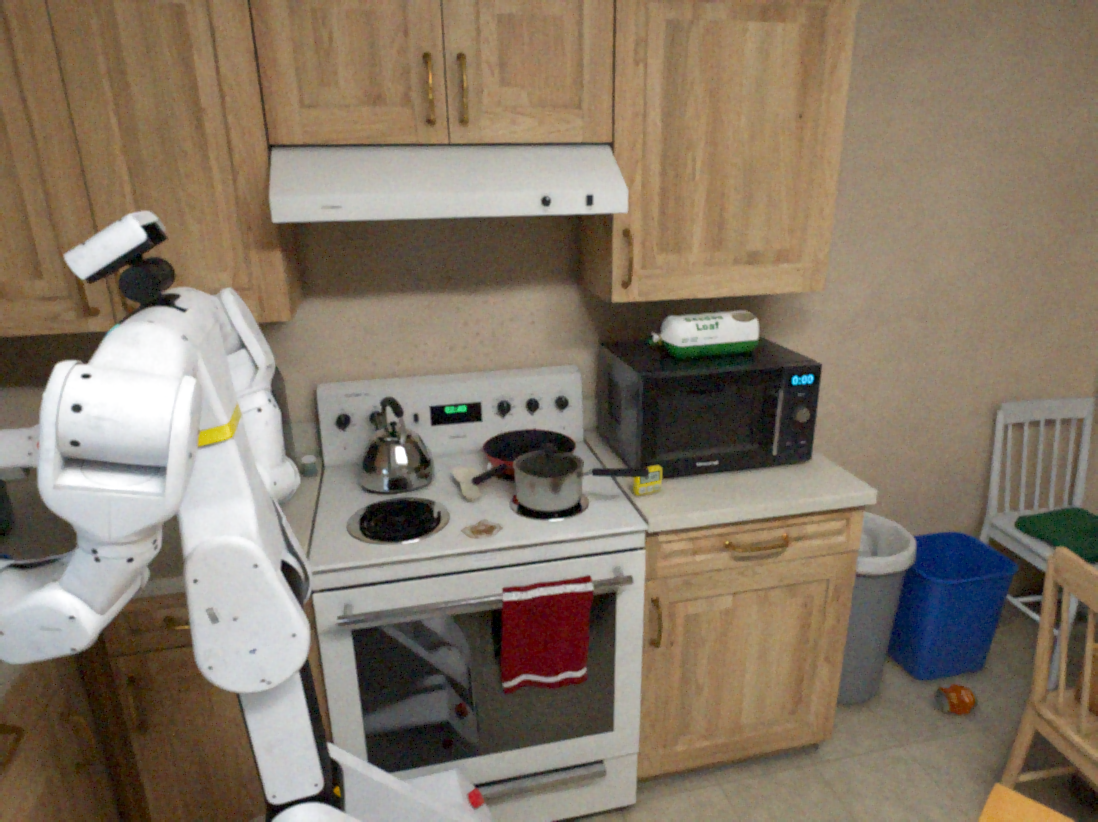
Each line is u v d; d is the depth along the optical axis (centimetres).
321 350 201.5
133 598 146.7
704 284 185.8
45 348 185.4
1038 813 83.2
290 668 107.8
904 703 238.8
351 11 148.6
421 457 186.3
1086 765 162.6
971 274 242.3
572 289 212.3
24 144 143.5
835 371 242.3
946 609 236.8
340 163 153.9
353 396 201.0
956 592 234.5
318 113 153.1
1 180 144.1
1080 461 268.5
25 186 145.5
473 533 165.0
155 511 79.3
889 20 208.2
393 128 157.3
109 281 154.2
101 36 140.9
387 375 208.0
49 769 137.6
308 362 201.7
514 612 158.4
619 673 180.1
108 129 145.4
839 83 176.9
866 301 236.4
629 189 173.4
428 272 201.3
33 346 184.6
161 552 156.9
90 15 138.9
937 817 197.1
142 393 76.6
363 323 201.7
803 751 218.9
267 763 118.0
